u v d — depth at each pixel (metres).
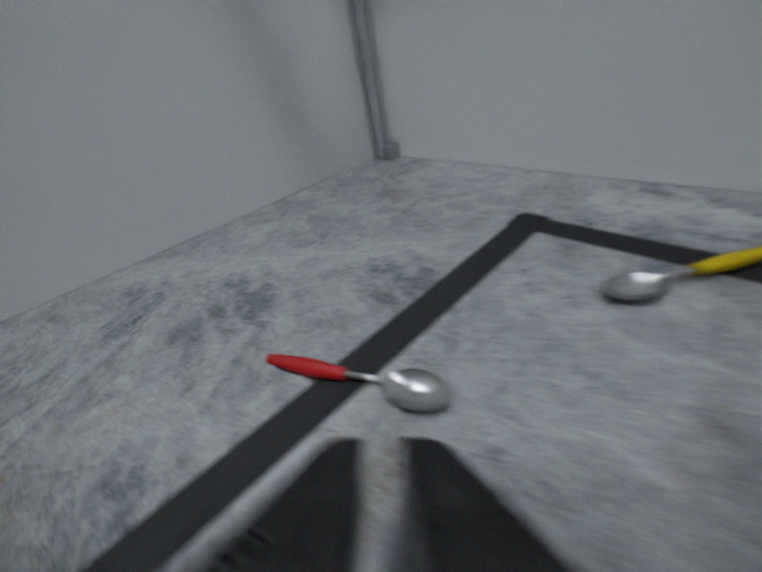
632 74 0.318
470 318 0.234
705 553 0.116
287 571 0.054
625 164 0.364
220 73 0.414
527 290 0.248
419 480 0.079
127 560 0.147
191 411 0.210
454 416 0.175
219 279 0.351
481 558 0.056
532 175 0.433
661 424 0.153
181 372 0.242
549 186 0.394
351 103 0.568
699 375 0.169
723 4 0.256
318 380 0.212
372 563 0.130
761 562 0.112
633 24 0.298
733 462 0.136
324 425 0.185
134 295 0.356
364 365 0.215
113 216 0.394
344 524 0.064
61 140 0.339
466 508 0.069
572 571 0.054
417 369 0.196
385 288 0.283
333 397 0.199
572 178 0.402
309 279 0.318
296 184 0.554
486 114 0.453
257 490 0.162
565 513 0.132
